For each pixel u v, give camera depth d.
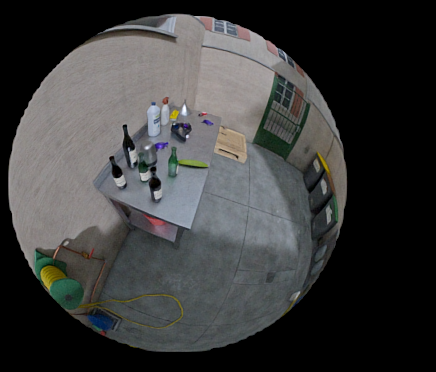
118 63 0.412
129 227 1.357
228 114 2.358
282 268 1.087
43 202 0.320
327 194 1.027
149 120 0.917
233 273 1.175
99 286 0.866
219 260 1.286
